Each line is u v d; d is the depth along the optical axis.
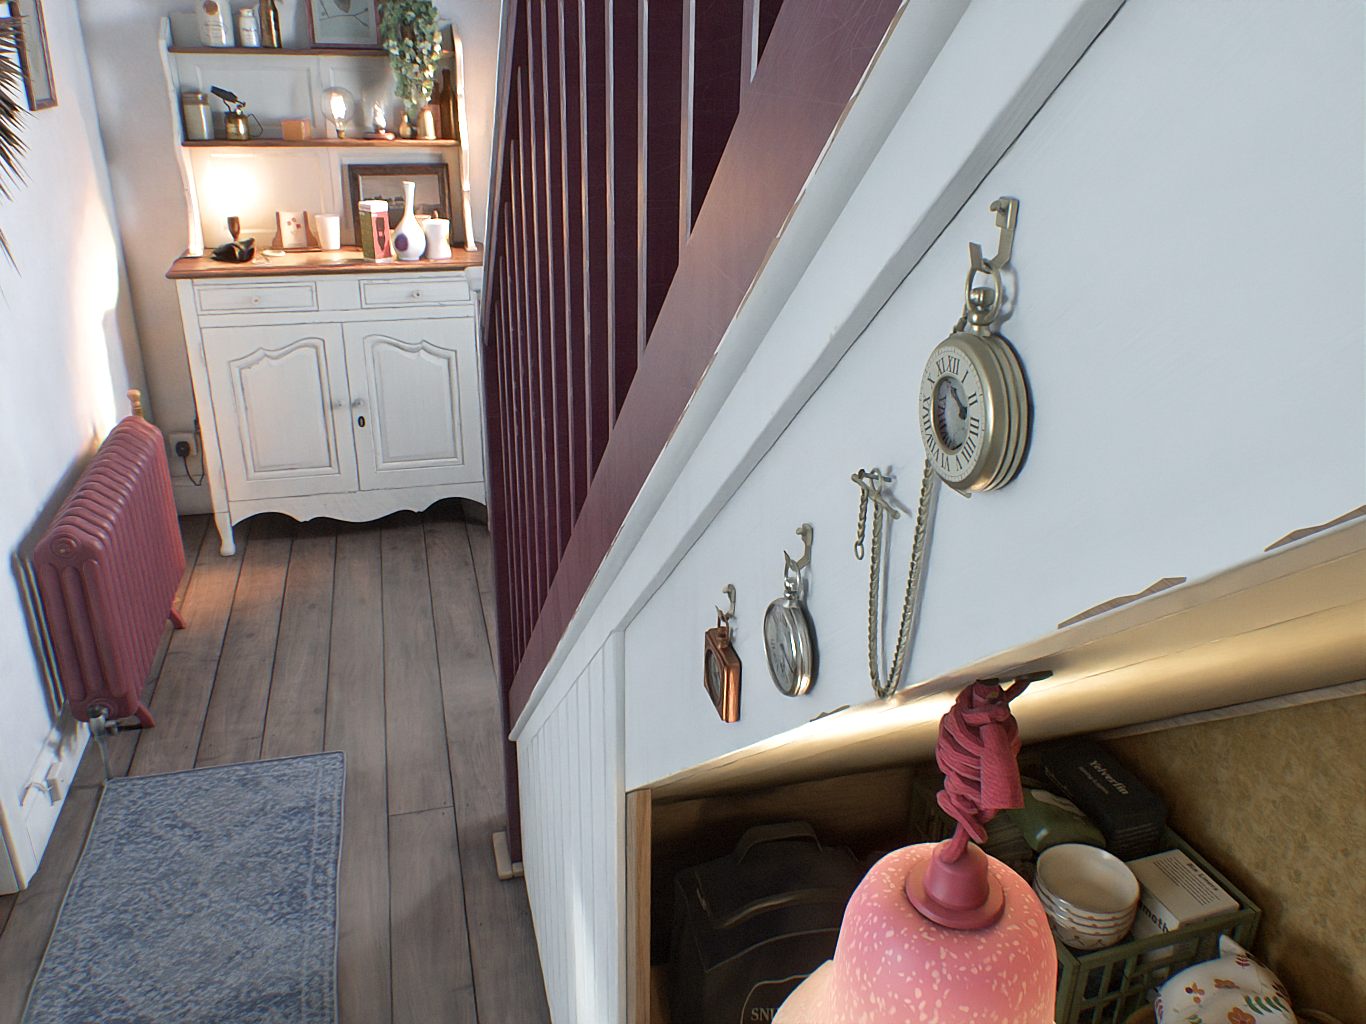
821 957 1.382
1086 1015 1.448
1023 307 0.329
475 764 2.777
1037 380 0.325
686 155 0.606
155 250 3.792
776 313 0.501
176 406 4.013
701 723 0.764
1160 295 0.270
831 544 0.497
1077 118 0.296
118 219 3.724
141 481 2.952
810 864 1.399
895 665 0.430
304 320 3.602
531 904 2.295
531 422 1.451
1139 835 1.559
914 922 0.475
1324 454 0.226
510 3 1.206
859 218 0.407
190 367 3.567
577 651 1.254
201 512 4.170
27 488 2.612
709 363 0.565
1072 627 0.320
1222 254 0.249
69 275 3.108
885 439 0.431
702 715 0.759
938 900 0.479
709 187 0.612
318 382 3.702
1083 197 0.296
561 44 0.969
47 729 2.602
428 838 2.518
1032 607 0.338
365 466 3.848
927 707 0.558
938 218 0.362
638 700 0.985
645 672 0.943
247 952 2.190
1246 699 1.372
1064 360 0.311
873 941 0.478
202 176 3.703
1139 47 0.269
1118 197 0.282
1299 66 0.223
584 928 1.440
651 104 0.692
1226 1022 1.260
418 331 3.713
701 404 0.602
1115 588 0.297
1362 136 0.211
